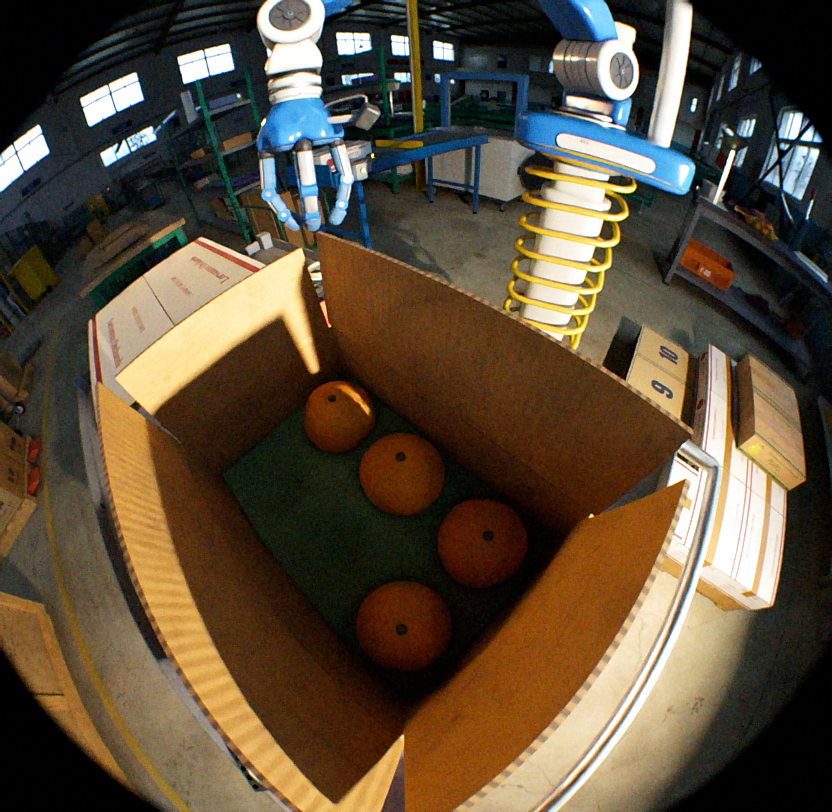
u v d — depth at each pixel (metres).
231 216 2.655
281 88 0.196
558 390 0.157
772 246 1.041
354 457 0.304
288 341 0.280
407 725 0.125
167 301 0.355
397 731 0.117
